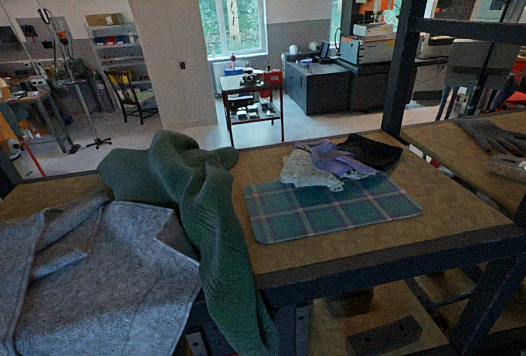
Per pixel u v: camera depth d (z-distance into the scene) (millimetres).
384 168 705
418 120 4745
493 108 3989
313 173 664
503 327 817
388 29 4947
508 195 620
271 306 490
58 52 5434
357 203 622
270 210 620
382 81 4882
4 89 1293
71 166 4104
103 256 533
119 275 494
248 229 578
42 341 415
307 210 613
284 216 601
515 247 543
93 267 513
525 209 531
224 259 440
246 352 439
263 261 507
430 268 525
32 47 5325
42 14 3710
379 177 701
